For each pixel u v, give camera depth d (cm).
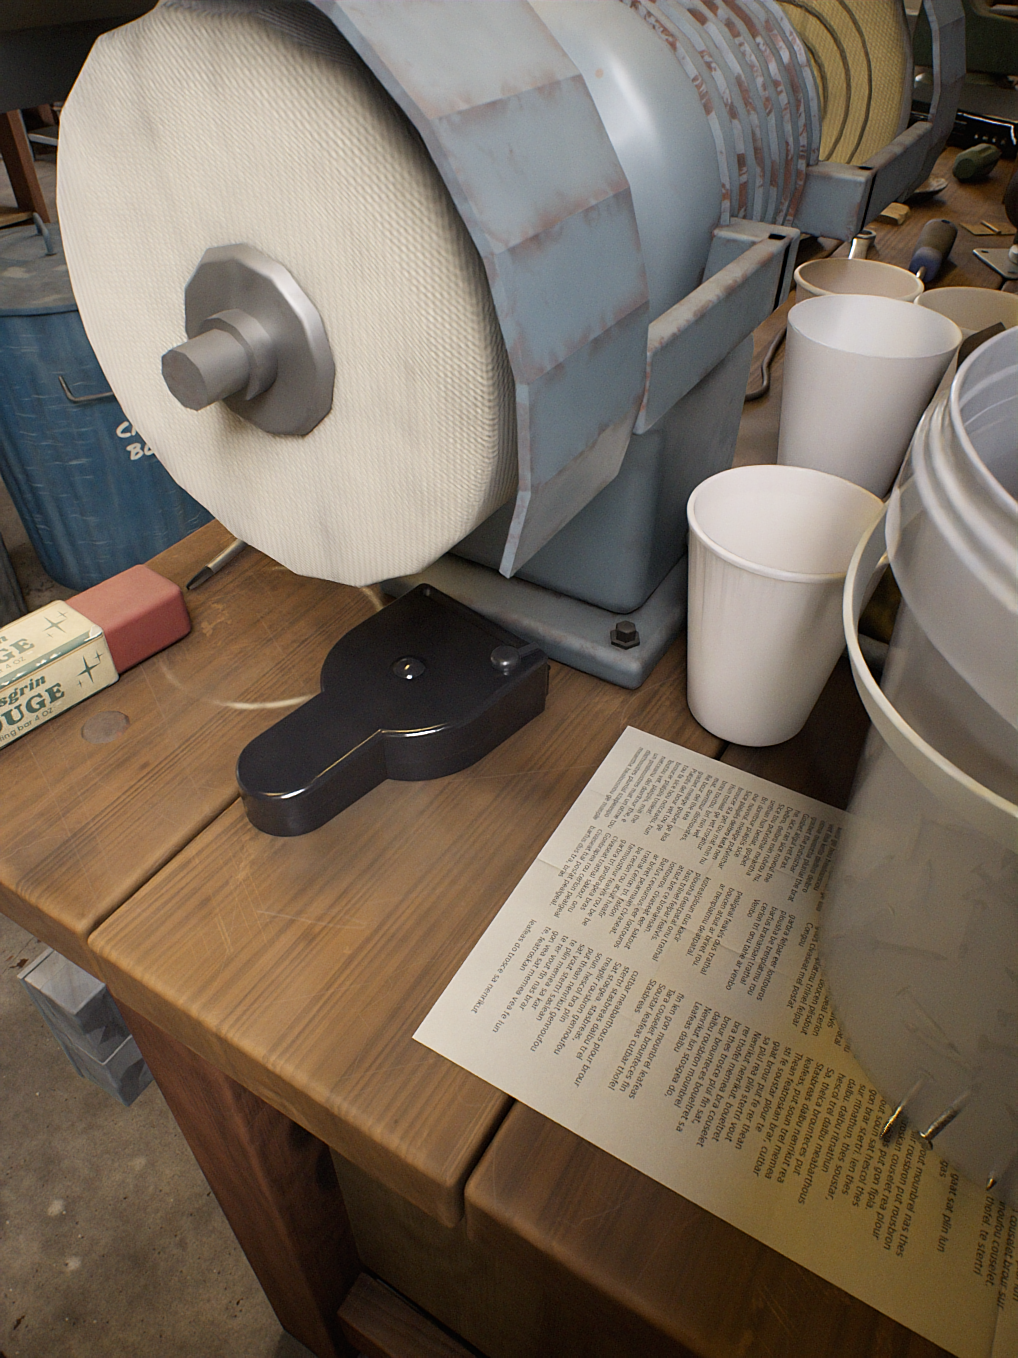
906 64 46.4
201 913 33.8
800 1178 27.3
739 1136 28.1
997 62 150.8
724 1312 24.8
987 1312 24.8
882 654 43.2
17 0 22.1
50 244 161.5
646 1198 26.8
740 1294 25.1
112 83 22.3
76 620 41.3
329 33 20.3
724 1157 27.7
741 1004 31.4
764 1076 29.5
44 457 171.4
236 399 25.0
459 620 41.7
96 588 43.3
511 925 33.6
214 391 23.3
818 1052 30.2
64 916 33.7
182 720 41.2
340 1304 84.6
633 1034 30.5
